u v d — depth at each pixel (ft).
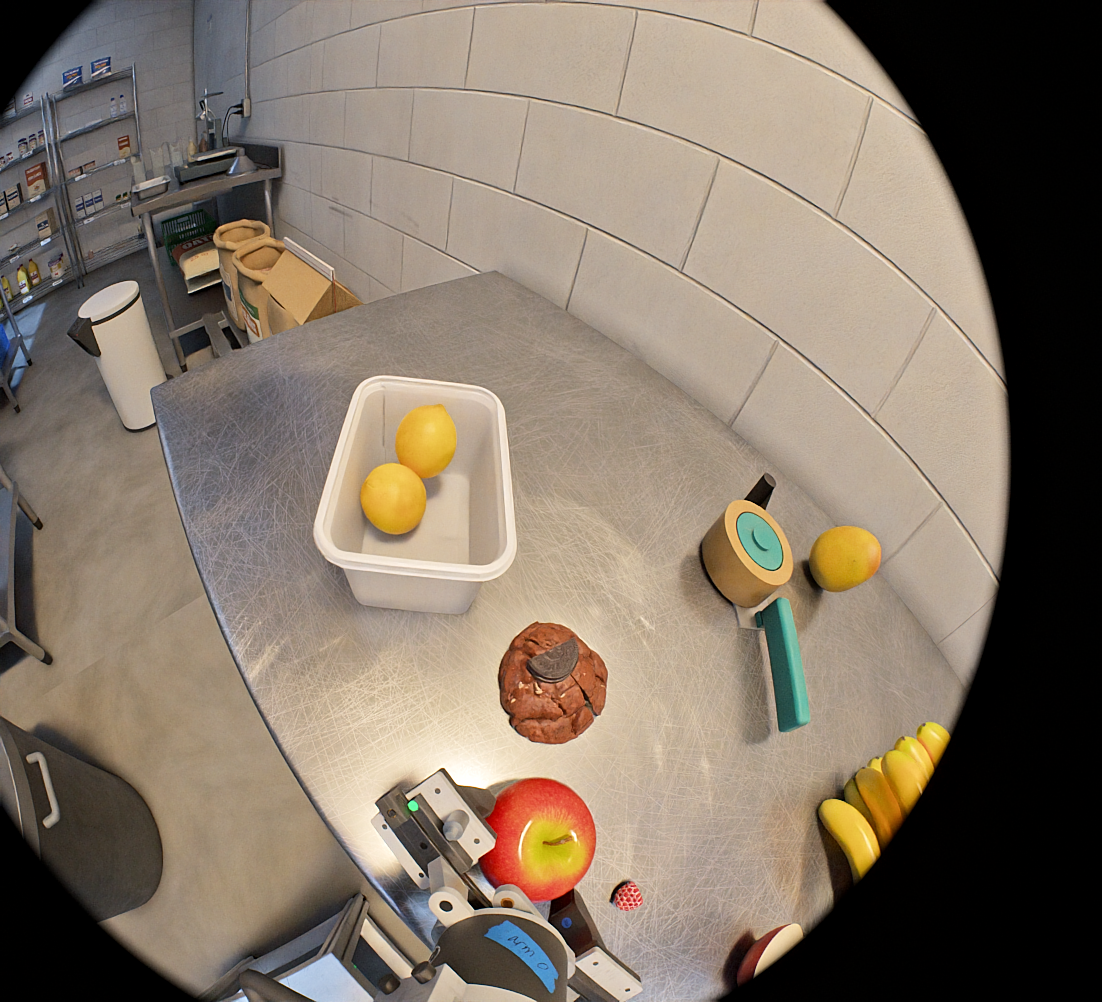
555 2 1.485
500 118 2.230
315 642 0.952
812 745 0.788
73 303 7.542
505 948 0.248
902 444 1.128
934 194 0.580
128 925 1.159
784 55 0.843
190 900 1.608
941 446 0.924
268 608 0.988
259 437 1.402
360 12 2.519
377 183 3.532
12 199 5.079
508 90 2.069
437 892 0.341
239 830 2.198
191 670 3.023
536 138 2.124
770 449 1.805
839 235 1.091
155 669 2.913
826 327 1.325
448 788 0.466
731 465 1.680
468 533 1.253
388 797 0.437
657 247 1.900
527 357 2.009
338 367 1.748
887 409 1.163
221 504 1.181
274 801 2.454
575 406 1.784
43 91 4.134
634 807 0.736
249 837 2.182
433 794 0.467
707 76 1.200
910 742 0.516
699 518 1.420
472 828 0.435
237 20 4.343
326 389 1.634
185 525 1.104
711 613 1.136
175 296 6.127
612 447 1.628
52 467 4.093
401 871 0.613
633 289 2.135
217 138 5.539
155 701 2.712
